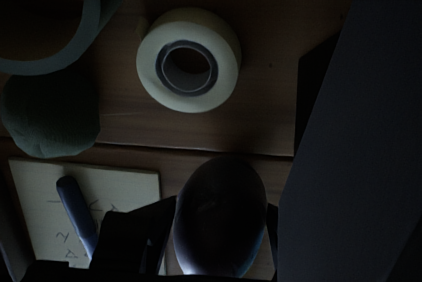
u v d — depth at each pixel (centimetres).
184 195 29.7
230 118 32.2
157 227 24.1
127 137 34.3
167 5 28.5
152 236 23.1
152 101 32.3
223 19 28.5
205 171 30.3
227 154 34.1
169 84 29.8
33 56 26.3
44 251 41.7
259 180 31.2
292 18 27.9
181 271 41.4
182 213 28.8
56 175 36.6
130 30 29.7
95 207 37.9
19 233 40.3
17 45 27.2
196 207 28.2
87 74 31.9
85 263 41.9
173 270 41.4
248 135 32.8
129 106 32.8
